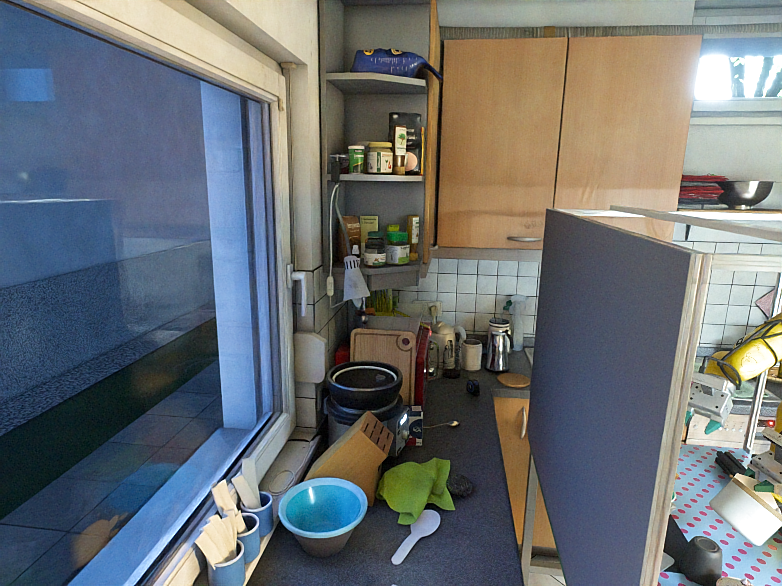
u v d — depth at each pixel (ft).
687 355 2.140
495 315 8.449
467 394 6.486
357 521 3.555
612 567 2.792
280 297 4.508
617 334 2.894
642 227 6.820
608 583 2.847
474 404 6.198
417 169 5.177
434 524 3.979
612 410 2.919
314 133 4.646
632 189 6.734
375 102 5.443
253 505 3.661
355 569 3.542
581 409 3.608
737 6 7.240
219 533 3.168
